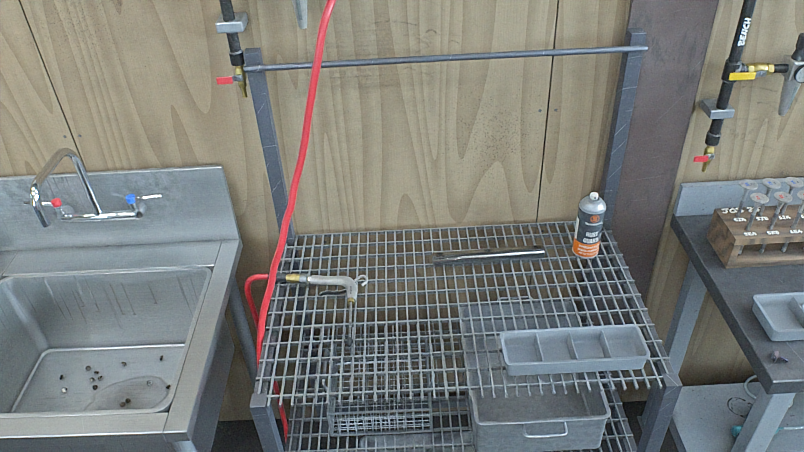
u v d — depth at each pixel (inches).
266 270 75.76
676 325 76.87
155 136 64.57
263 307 57.57
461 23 58.19
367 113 63.54
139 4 56.45
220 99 62.26
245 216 70.90
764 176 69.06
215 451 89.86
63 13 56.74
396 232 70.70
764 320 56.21
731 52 58.14
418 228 72.42
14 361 68.28
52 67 59.81
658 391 54.10
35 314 70.60
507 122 64.46
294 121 63.90
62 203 67.20
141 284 68.16
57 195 66.57
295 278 63.84
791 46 60.02
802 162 68.04
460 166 67.52
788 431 77.18
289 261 67.75
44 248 70.86
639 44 56.82
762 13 58.04
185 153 65.85
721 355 86.89
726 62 58.78
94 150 65.38
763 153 67.26
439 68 60.81
